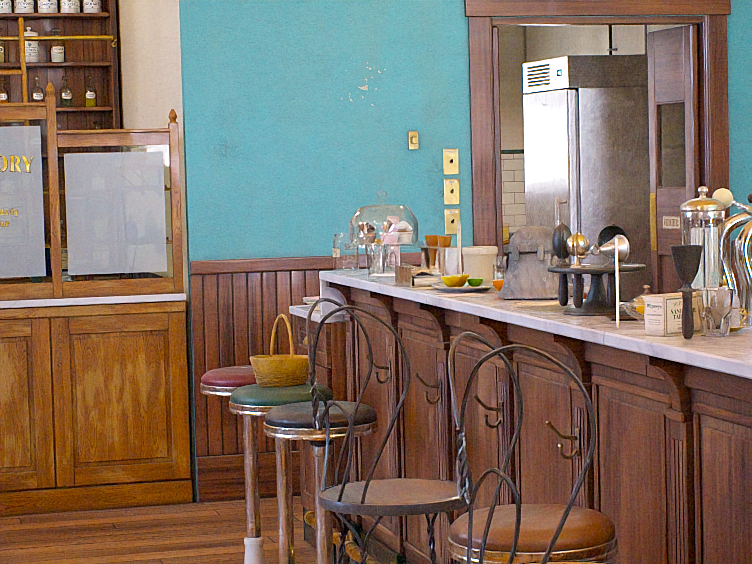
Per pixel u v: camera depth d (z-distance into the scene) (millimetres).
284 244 8504
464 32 8660
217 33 8378
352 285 6474
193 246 8402
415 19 8599
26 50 10261
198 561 7203
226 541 7572
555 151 10393
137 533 7789
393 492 4263
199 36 8359
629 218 10309
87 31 10479
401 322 6286
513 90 13295
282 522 6098
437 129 8652
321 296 6967
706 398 4017
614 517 4521
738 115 9017
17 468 8270
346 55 8528
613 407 4498
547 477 4965
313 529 7376
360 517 6961
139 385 8376
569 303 5106
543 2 8719
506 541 3640
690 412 4078
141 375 8376
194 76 8363
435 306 5778
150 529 7867
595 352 4582
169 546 7504
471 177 8705
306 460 7414
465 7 8636
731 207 9034
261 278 8484
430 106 8638
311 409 5469
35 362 8255
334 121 8531
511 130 13307
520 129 13323
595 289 4746
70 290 8282
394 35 8579
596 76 10219
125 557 7315
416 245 8657
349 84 8539
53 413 8304
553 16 8762
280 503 6097
